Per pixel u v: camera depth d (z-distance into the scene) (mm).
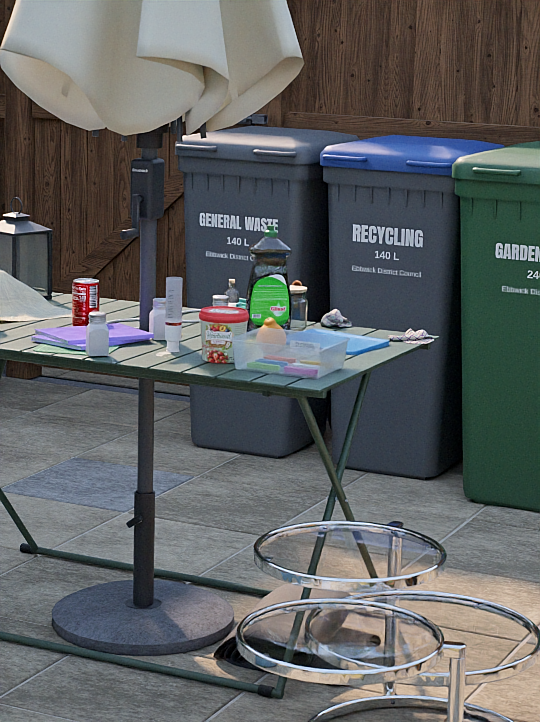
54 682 4170
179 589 4672
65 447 6230
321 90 6560
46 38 3992
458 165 5464
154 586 4688
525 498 5607
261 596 4786
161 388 7145
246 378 3915
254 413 6140
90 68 4011
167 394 7089
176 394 7080
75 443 6286
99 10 4017
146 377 4117
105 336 4084
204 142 6006
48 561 5023
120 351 4164
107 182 6962
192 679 4192
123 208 6952
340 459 4295
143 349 4195
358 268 5874
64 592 4776
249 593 4822
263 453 6157
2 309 4580
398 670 3373
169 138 6815
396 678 3375
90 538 5239
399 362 5876
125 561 5042
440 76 6354
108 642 4343
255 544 3837
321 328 4529
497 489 5641
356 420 4330
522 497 5610
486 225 5482
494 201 5446
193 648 4382
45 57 3985
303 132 6149
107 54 4084
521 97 6242
